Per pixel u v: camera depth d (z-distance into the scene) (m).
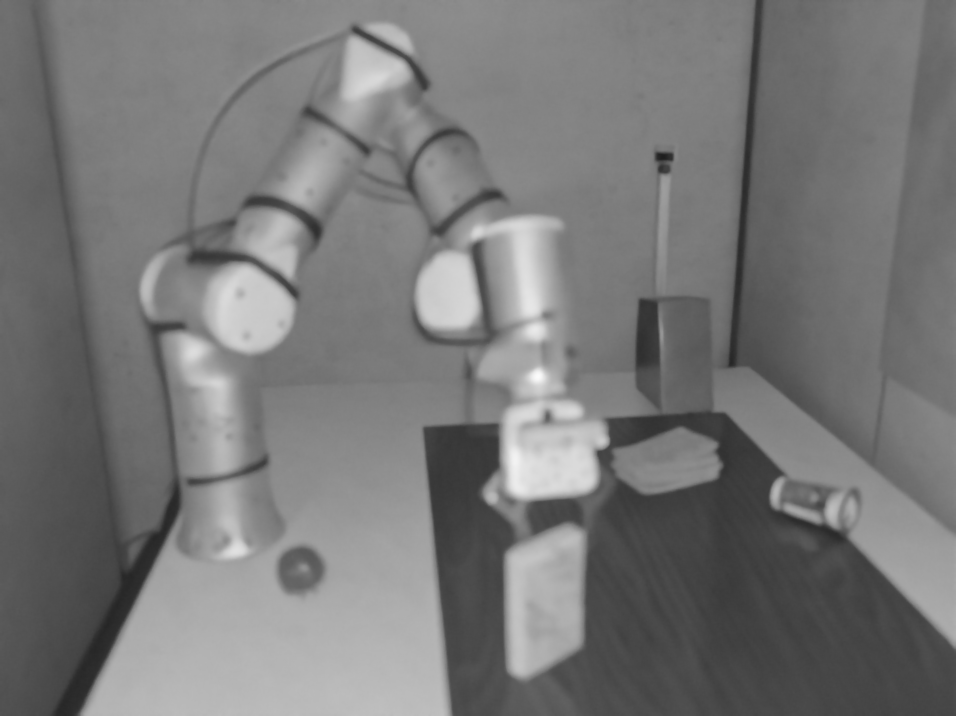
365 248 2.151
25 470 1.791
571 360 1.008
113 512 2.308
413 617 1.118
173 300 1.162
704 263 2.228
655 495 1.426
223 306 1.100
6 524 1.699
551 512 1.377
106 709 0.964
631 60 2.066
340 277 2.168
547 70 2.059
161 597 1.170
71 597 2.001
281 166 1.188
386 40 1.219
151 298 1.198
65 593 1.968
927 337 1.434
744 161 2.205
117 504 2.302
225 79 2.011
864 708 0.945
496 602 1.145
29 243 1.851
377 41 1.221
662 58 2.070
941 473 1.414
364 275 2.171
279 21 1.983
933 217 1.405
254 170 2.076
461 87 2.055
